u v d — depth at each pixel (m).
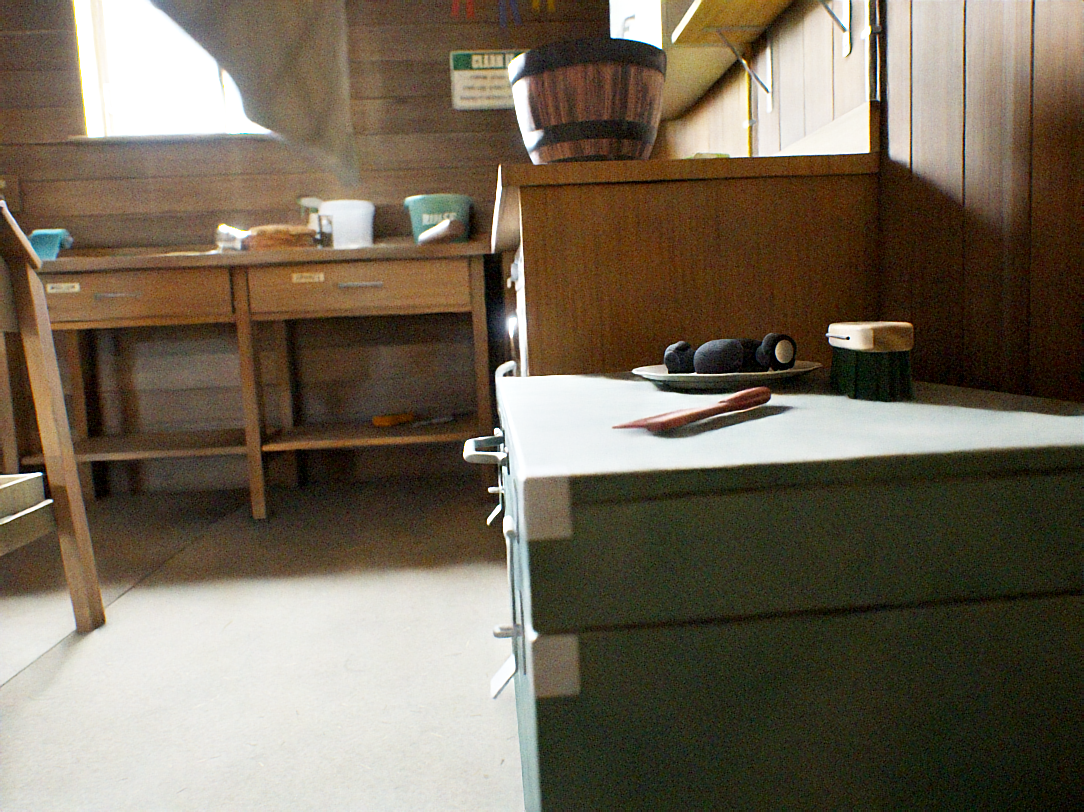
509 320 2.227
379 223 3.176
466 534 2.366
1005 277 1.076
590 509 0.478
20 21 3.006
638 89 1.421
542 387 1.091
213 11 0.180
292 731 1.250
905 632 0.501
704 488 0.483
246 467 3.232
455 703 1.317
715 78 2.258
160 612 1.819
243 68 0.199
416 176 3.169
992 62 1.079
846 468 0.488
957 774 0.514
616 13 2.554
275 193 3.135
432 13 3.114
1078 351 0.951
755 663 0.496
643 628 0.490
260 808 1.052
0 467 3.163
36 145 3.056
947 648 0.505
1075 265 0.948
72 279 2.572
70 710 1.357
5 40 3.009
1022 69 1.021
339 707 1.322
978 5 1.102
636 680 0.491
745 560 0.489
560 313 1.378
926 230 1.259
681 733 0.497
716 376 0.905
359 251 2.597
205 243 3.134
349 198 3.158
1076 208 0.942
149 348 3.158
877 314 1.420
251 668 1.492
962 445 0.510
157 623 1.750
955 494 0.495
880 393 0.772
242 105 0.219
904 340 0.742
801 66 1.701
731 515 0.485
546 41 3.155
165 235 3.120
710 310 1.397
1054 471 0.503
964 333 1.174
